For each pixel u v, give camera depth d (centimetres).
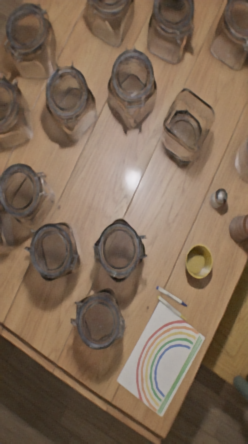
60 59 138.1
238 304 163.7
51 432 204.8
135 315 133.6
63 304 133.8
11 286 134.1
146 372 132.5
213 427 204.9
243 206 135.5
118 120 136.9
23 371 206.4
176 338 133.1
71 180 135.9
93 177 135.9
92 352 133.0
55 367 135.6
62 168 136.1
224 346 162.8
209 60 138.0
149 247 134.8
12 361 206.7
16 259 134.5
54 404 205.5
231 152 136.4
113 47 138.3
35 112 137.1
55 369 135.5
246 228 118.6
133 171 136.0
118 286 134.1
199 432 204.8
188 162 132.9
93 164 136.2
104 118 137.0
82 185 135.8
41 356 135.8
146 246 134.8
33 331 133.3
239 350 162.6
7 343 207.1
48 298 133.9
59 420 205.1
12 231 135.0
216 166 136.1
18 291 134.0
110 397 132.2
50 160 136.2
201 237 134.9
